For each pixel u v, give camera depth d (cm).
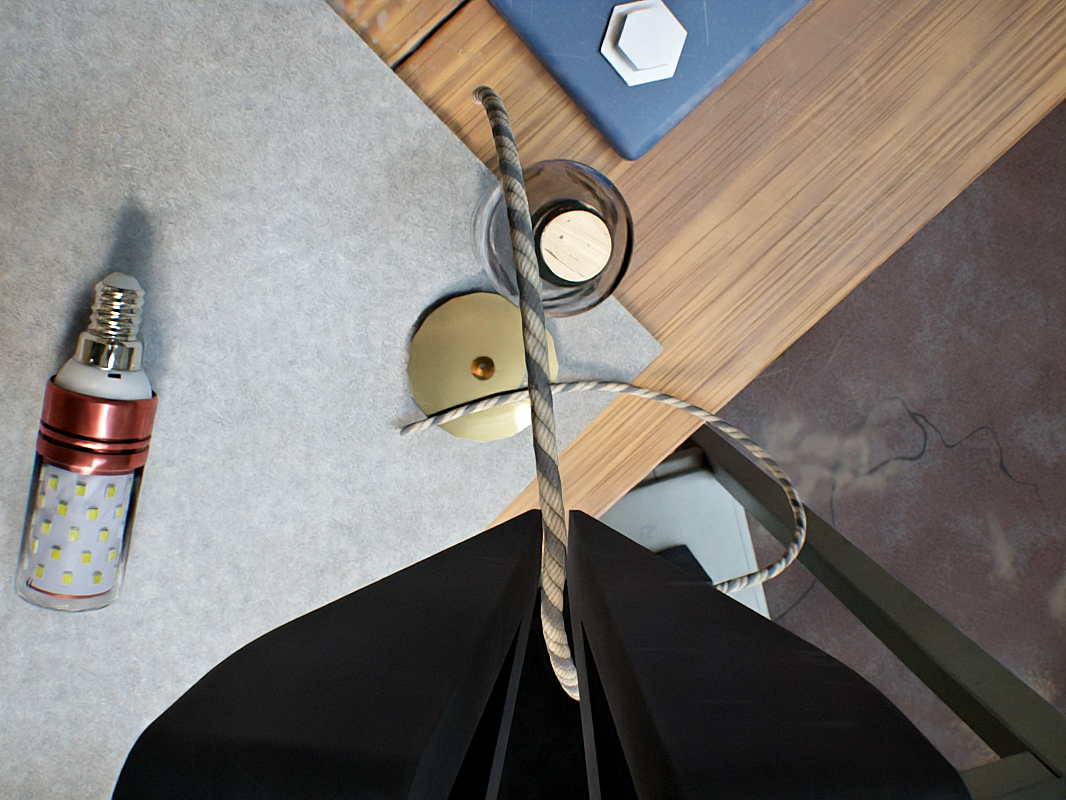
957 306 124.4
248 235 32.3
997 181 122.1
